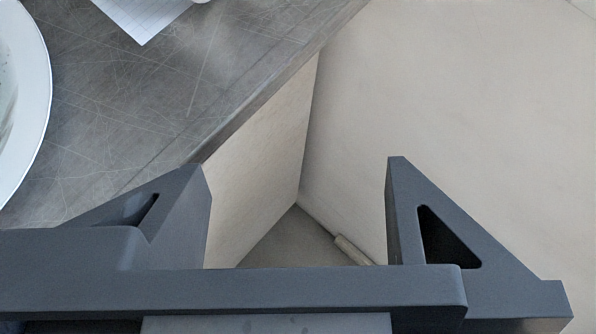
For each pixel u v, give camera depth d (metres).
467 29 0.411
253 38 0.392
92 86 0.373
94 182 0.348
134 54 0.383
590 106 0.381
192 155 0.359
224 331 0.078
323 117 0.752
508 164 0.510
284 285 0.080
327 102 0.703
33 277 0.084
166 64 0.381
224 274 0.082
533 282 0.103
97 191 0.346
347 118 0.696
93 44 0.385
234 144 0.547
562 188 0.477
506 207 0.575
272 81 0.386
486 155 0.526
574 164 0.441
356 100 0.638
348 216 1.041
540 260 0.610
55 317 0.082
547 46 0.368
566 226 0.519
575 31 0.342
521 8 0.359
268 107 0.554
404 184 0.123
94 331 0.088
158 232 0.100
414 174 0.125
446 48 0.446
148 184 0.122
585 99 0.379
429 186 0.122
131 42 0.387
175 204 0.111
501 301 0.101
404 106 0.568
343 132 0.741
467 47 0.427
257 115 0.543
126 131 0.362
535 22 0.359
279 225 1.260
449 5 0.406
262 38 0.393
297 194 1.203
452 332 0.084
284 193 0.977
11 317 0.083
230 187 0.649
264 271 0.082
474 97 0.469
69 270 0.085
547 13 0.347
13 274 0.085
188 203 0.121
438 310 0.077
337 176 0.904
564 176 0.462
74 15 0.393
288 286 0.080
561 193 0.484
